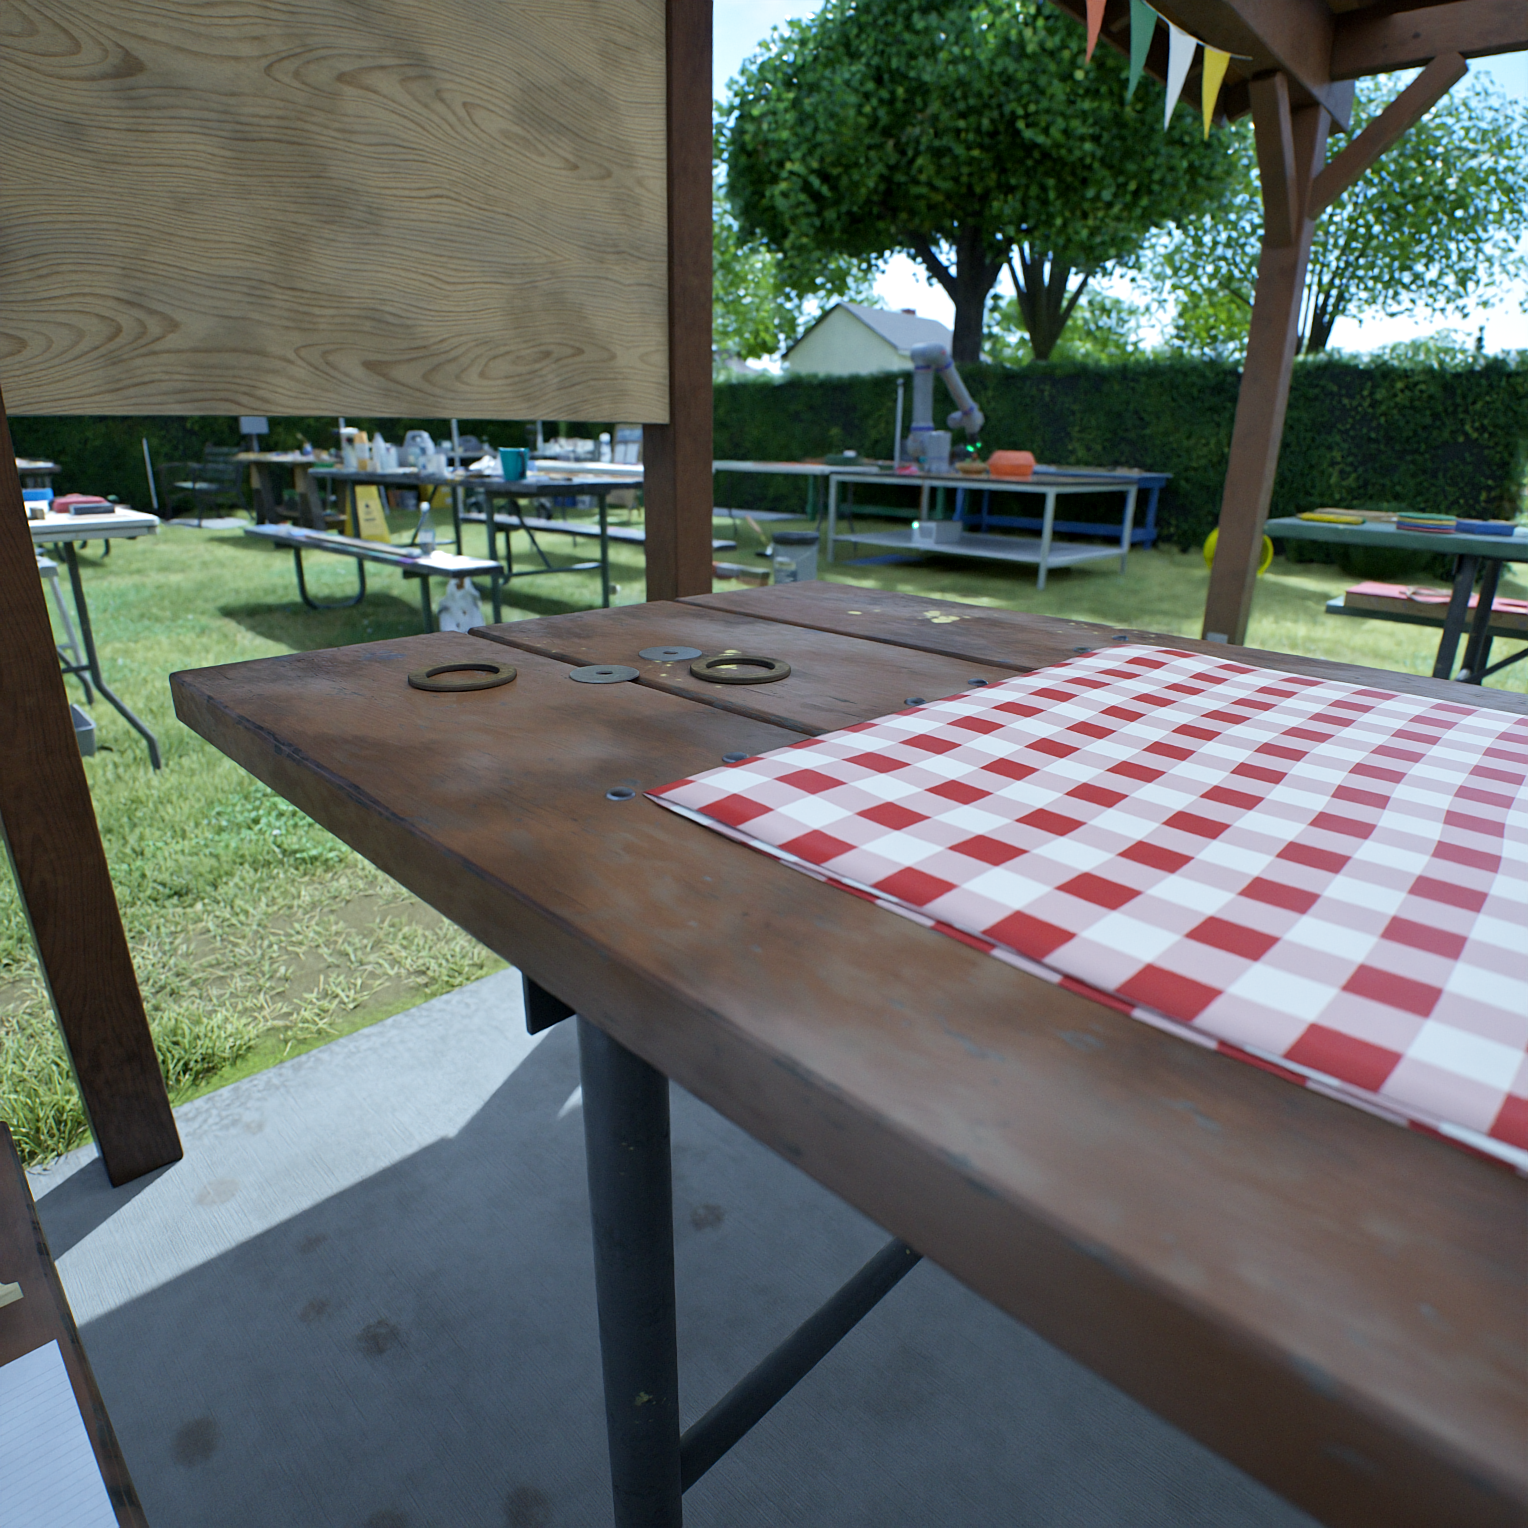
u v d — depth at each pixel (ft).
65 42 2.798
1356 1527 0.545
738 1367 3.130
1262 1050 0.844
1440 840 1.324
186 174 3.141
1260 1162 0.722
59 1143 4.041
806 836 1.288
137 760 8.583
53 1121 3.969
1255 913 1.101
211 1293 3.329
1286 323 10.637
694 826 1.348
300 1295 3.342
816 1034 0.879
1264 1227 0.659
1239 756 1.679
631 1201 1.399
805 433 36.902
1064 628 2.869
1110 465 28.822
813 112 29.290
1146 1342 0.628
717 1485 2.750
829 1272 3.514
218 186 3.221
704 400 5.047
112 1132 3.721
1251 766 1.627
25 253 2.878
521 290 4.167
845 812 1.370
